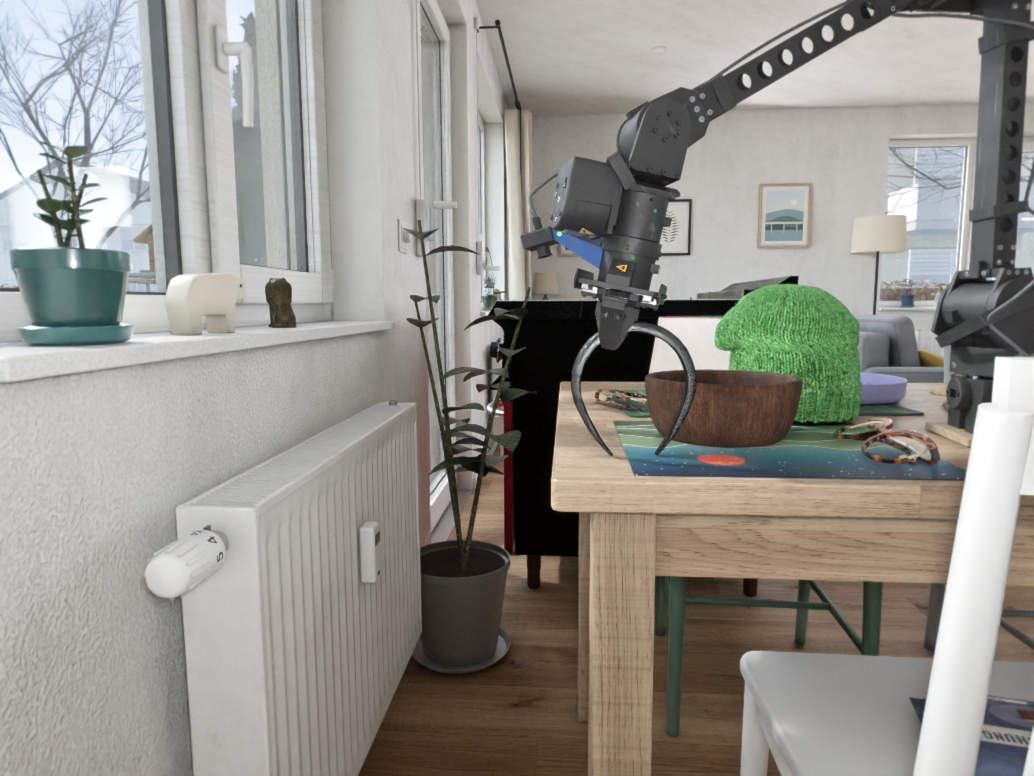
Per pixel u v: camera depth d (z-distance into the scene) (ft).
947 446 2.618
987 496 1.249
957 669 1.339
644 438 2.784
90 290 2.196
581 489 2.138
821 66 14.192
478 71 12.295
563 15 11.623
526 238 2.413
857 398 3.107
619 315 2.309
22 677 1.896
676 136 2.212
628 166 2.209
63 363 1.913
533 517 6.858
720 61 13.869
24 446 1.899
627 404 3.393
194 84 3.553
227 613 2.467
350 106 5.424
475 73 11.053
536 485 6.814
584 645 4.760
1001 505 1.241
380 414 4.499
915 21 11.945
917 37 12.666
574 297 18.263
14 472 1.865
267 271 4.279
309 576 2.947
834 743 2.295
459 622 5.440
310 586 2.955
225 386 3.015
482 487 11.076
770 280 6.944
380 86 5.476
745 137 17.418
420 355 7.015
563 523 6.835
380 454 4.065
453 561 5.822
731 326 3.307
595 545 2.299
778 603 5.222
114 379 2.276
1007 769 2.032
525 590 7.076
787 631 6.163
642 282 2.318
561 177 2.316
